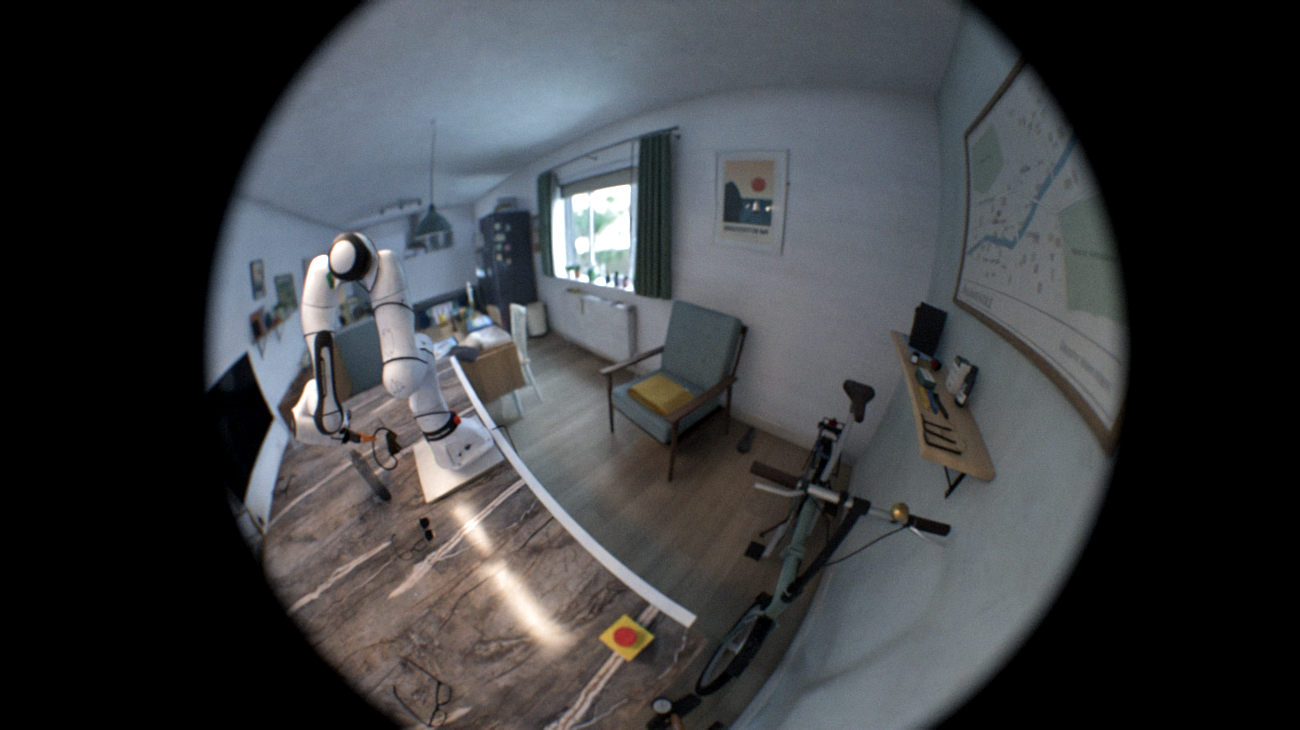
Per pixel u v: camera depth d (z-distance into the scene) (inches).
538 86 41.33
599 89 49.20
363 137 22.62
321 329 9.35
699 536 49.11
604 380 105.99
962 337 21.94
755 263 65.96
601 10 18.03
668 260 77.38
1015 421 7.99
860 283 50.40
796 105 41.59
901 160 32.77
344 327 64.49
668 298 82.58
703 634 28.76
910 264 40.82
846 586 24.98
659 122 65.30
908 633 6.63
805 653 18.45
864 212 43.89
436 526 16.35
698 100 55.12
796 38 21.56
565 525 20.63
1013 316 10.04
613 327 103.84
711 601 35.12
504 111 49.87
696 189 68.08
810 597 32.44
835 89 33.55
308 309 7.80
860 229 46.04
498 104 44.46
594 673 8.42
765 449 73.23
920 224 35.97
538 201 109.38
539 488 24.10
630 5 17.53
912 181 33.24
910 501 22.59
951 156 20.42
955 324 24.75
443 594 10.47
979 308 17.27
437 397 21.72
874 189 40.14
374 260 12.90
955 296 24.54
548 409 87.16
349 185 40.77
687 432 63.91
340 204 49.50
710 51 31.89
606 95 53.35
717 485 62.19
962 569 6.51
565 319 126.76
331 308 10.48
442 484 20.64
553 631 11.08
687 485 62.34
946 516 13.12
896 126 29.38
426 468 21.80
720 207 65.54
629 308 96.37
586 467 66.02
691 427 65.59
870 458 51.16
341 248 8.83
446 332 73.49
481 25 12.62
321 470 12.98
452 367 44.84
